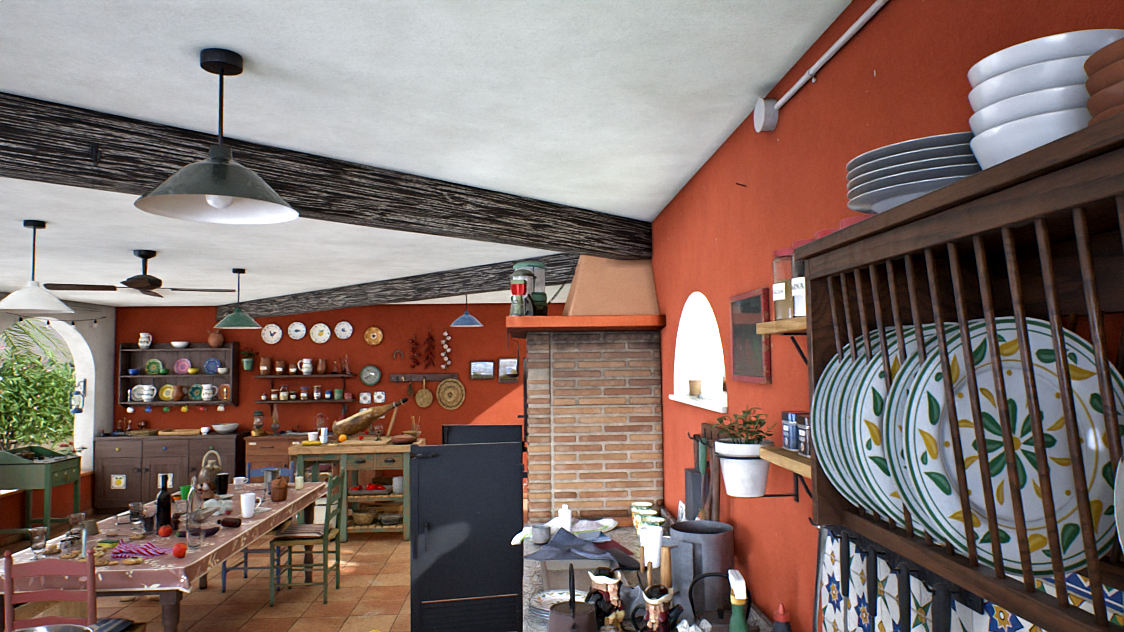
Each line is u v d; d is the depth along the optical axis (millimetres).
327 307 7180
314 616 5002
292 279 6347
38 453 7388
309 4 1481
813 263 1005
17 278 6019
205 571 3678
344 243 4462
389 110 2111
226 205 1698
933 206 690
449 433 4795
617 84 1934
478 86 1935
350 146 2459
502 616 3650
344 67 1799
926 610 1223
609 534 3300
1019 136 696
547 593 2342
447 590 3593
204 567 3667
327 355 9125
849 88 1512
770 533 2032
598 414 3613
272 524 4649
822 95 1649
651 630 1916
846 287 936
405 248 4690
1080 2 882
